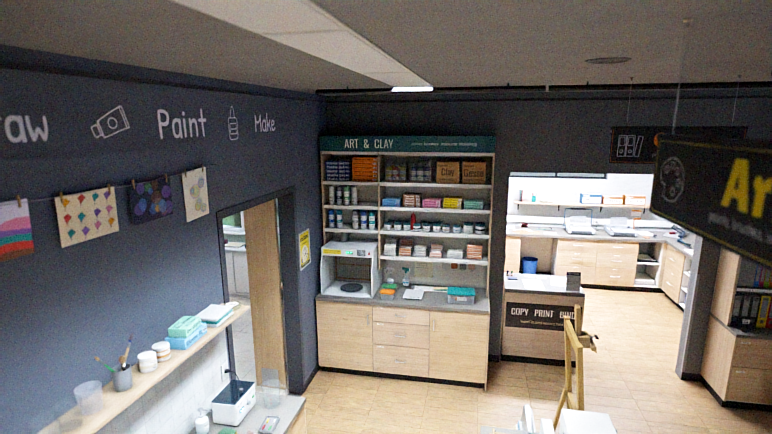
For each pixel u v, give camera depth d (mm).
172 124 2494
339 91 3576
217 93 2906
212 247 2920
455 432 4018
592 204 7436
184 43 1589
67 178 1871
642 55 1933
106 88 2047
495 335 5120
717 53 1883
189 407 2694
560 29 1370
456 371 4636
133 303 2262
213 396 2941
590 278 7331
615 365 5105
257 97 3426
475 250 4692
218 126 2932
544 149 4578
